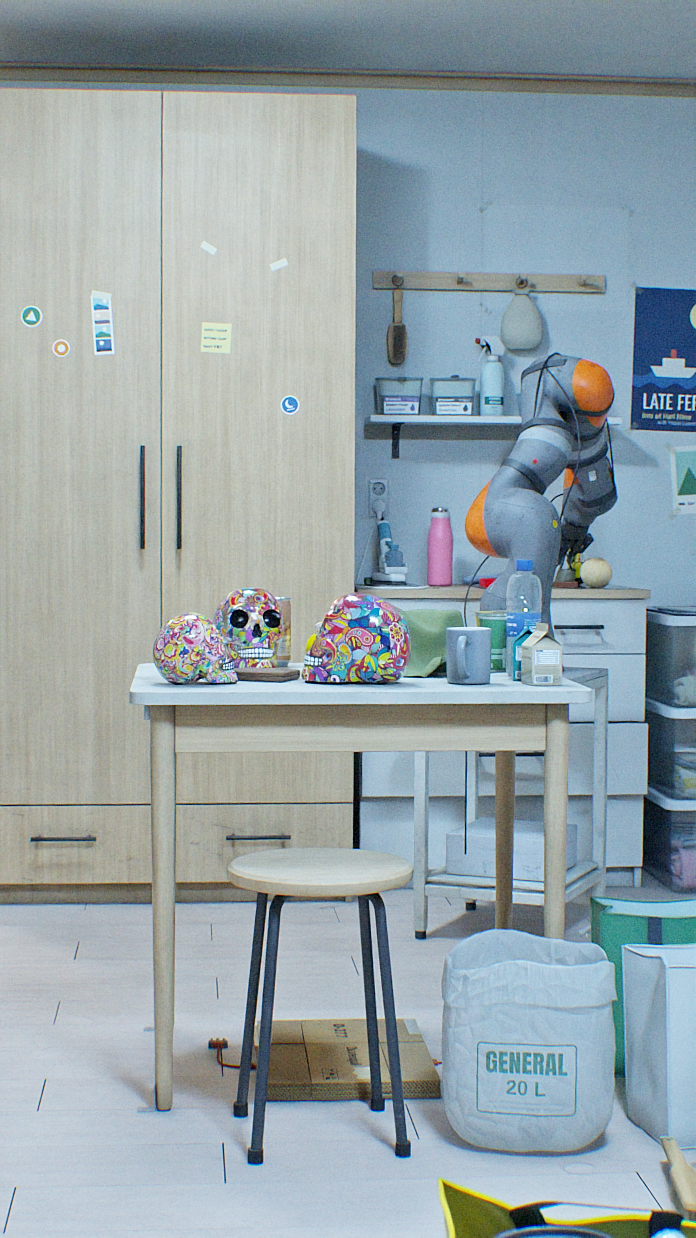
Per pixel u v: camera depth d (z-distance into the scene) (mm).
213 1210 2703
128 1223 2649
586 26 4853
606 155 5446
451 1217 1690
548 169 5434
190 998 3916
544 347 5460
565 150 5435
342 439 4832
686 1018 2953
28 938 4467
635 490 5505
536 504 4462
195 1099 3228
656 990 3003
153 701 3080
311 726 3150
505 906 3707
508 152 5421
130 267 4763
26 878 4821
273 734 3146
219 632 3480
